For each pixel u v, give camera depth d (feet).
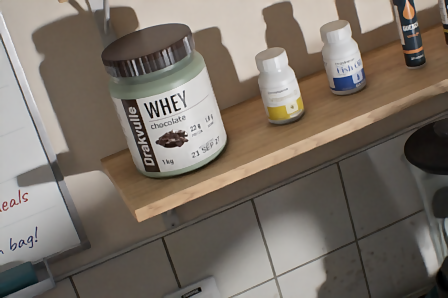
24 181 4.345
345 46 4.256
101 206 4.559
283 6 4.551
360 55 4.328
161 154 4.010
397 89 4.253
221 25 4.474
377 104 4.168
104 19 4.116
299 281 5.061
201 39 4.462
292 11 4.576
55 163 4.357
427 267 5.337
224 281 4.898
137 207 3.904
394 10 4.322
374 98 4.233
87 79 4.333
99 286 4.659
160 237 4.696
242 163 4.006
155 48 3.885
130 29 4.327
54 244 4.496
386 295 5.299
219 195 4.760
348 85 4.313
